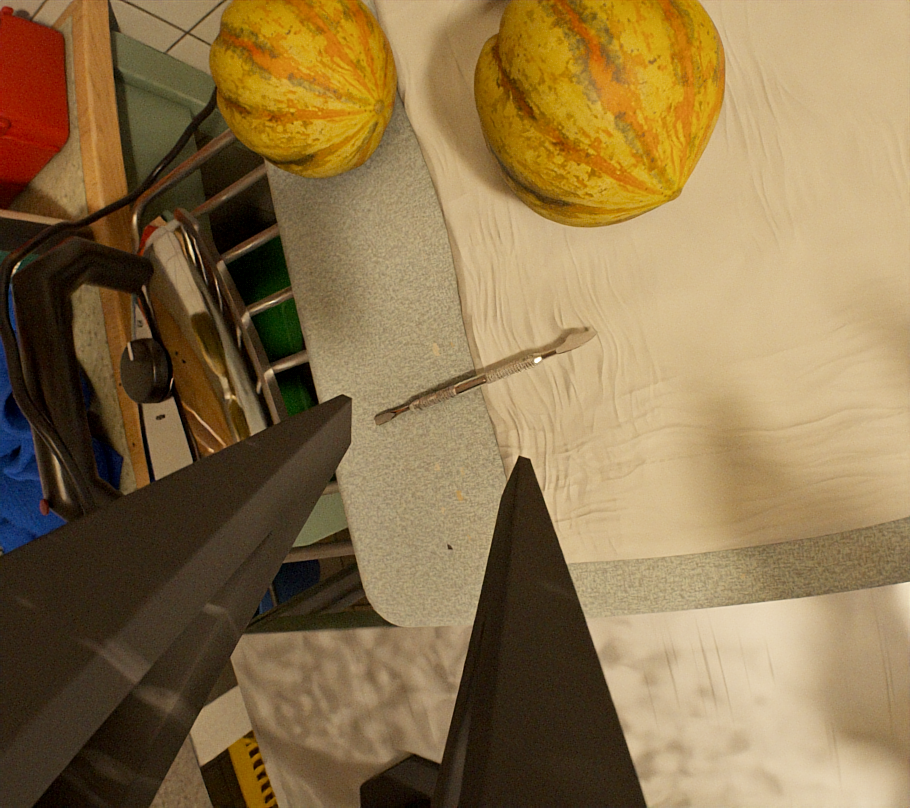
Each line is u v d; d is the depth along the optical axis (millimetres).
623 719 394
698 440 233
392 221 298
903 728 305
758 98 212
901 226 192
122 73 498
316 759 547
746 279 220
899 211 191
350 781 527
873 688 315
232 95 236
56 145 443
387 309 303
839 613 324
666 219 233
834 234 203
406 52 285
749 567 227
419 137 285
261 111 236
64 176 453
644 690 386
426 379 295
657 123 166
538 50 163
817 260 207
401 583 311
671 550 241
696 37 158
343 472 325
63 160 454
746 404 223
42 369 259
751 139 215
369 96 242
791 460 216
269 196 998
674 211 231
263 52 221
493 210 269
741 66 213
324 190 318
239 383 332
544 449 265
